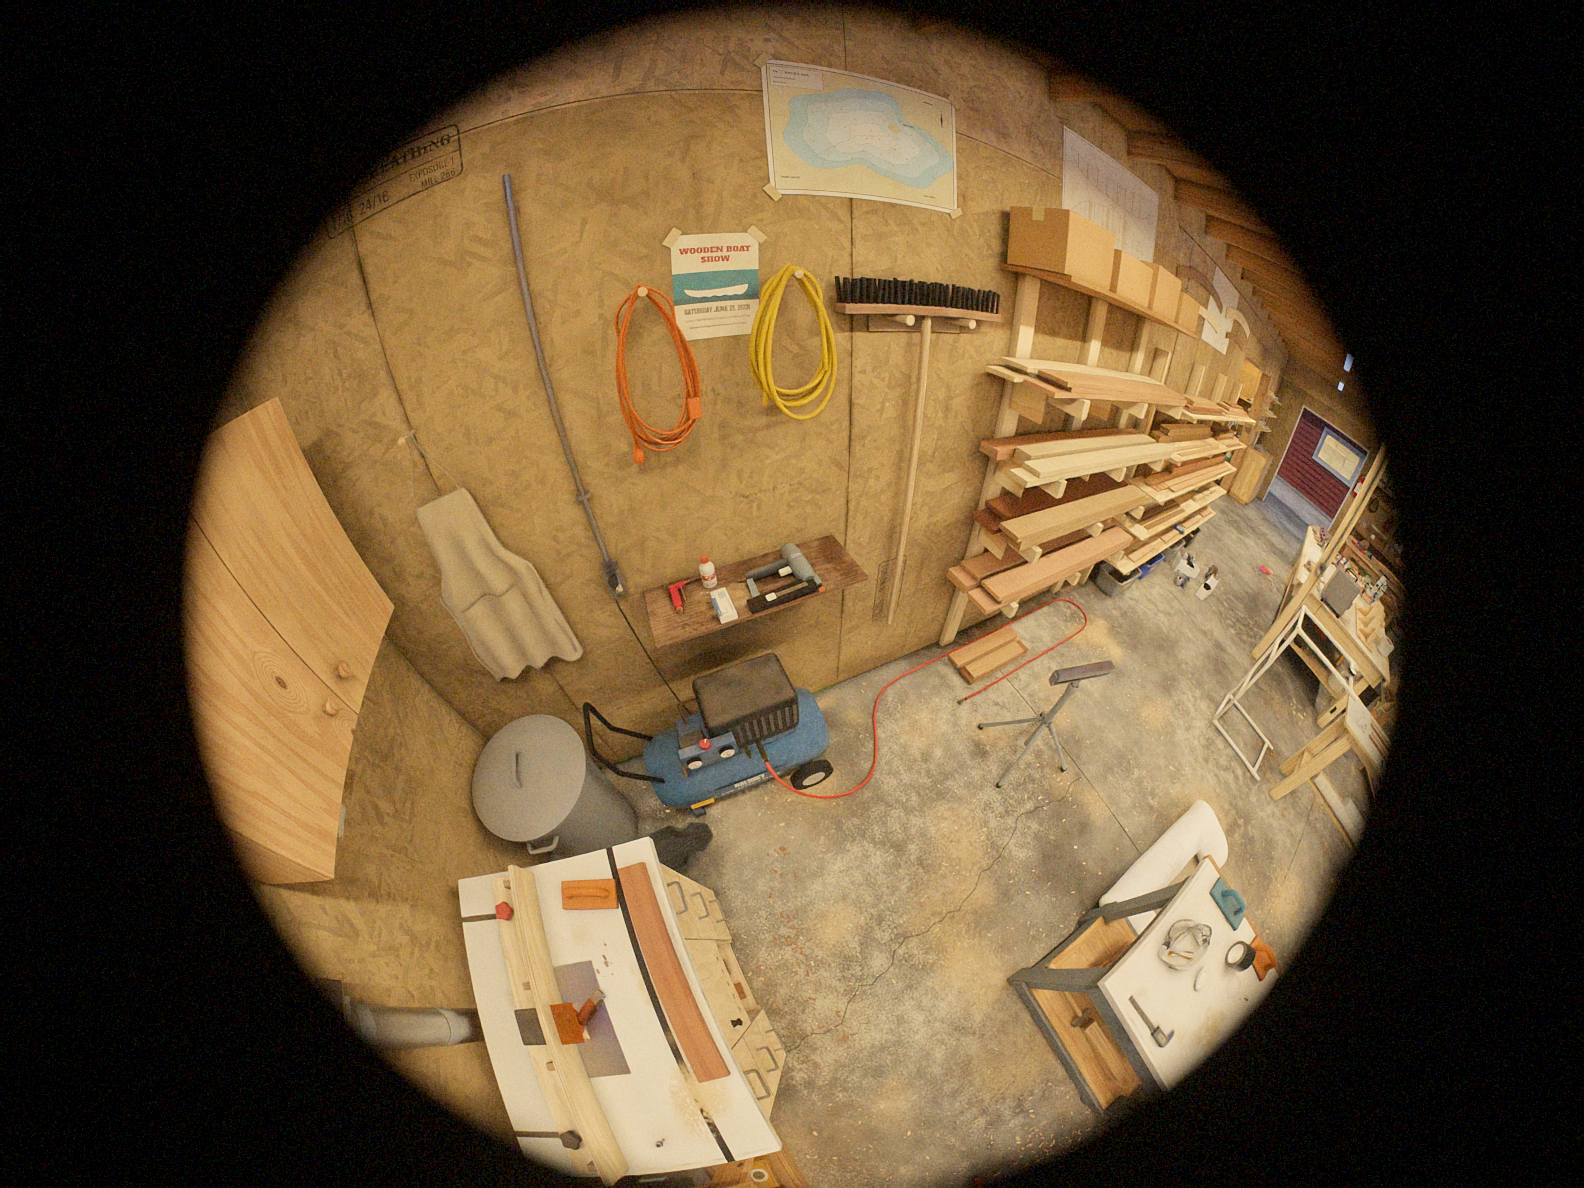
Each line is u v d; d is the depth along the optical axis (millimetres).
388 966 398
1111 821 1523
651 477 1091
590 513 1057
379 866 563
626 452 1011
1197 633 2308
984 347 1194
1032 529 1511
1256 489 3787
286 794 263
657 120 443
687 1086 444
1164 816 1459
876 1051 960
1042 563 1865
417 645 1035
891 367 1141
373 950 387
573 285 667
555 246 582
